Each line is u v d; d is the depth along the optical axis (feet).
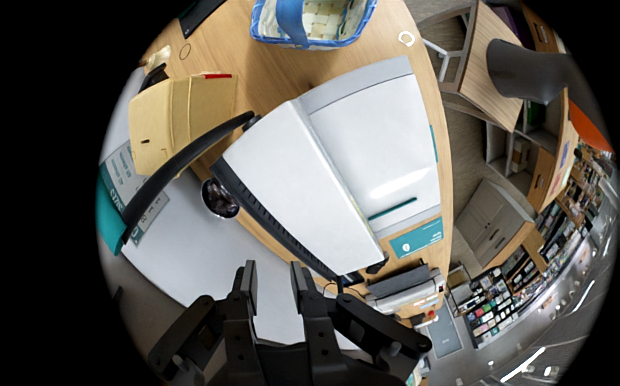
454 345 11.624
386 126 0.948
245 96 0.754
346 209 1.007
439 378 9.357
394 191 1.280
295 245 1.098
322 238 1.138
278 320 1.290
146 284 0.293
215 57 0.473
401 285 2.514
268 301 1.313
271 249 1.699
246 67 0.624
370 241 1.238
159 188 0.200
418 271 2.282
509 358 6.713
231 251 1.164
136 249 0.281
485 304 11.724
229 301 0.190
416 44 0.688
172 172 0.246
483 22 0.539
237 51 0.519
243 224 1.414
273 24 0.394
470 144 4.404
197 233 0.867
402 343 0.192
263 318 1.138
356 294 2.795
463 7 0.566
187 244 0.741
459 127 4.005
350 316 0.252
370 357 2.647
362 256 1.349
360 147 1.017
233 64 0.573
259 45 0.549
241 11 0.292
